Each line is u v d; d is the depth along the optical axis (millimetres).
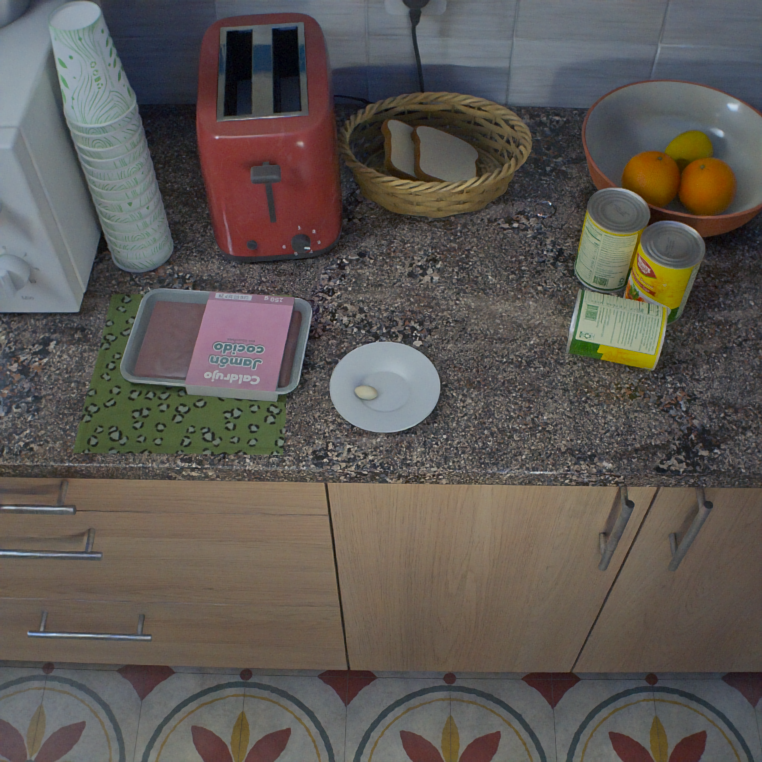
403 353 1080
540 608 1429
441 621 1477
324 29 1253
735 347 1108
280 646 1583
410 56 1287
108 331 1117
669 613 1443
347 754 1747
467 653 1597
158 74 1315
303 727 1774
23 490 1147
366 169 1166
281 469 1018
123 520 1209
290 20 1140
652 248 1057
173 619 1492
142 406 1058
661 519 1184
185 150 1291
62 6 918
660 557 1277
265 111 1042
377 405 1052
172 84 1329
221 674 1829
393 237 1200
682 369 1090
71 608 1464
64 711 1785
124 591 1402
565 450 1030
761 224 1219
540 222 1216
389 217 1220
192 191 1247
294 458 1023
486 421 1050
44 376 1082
